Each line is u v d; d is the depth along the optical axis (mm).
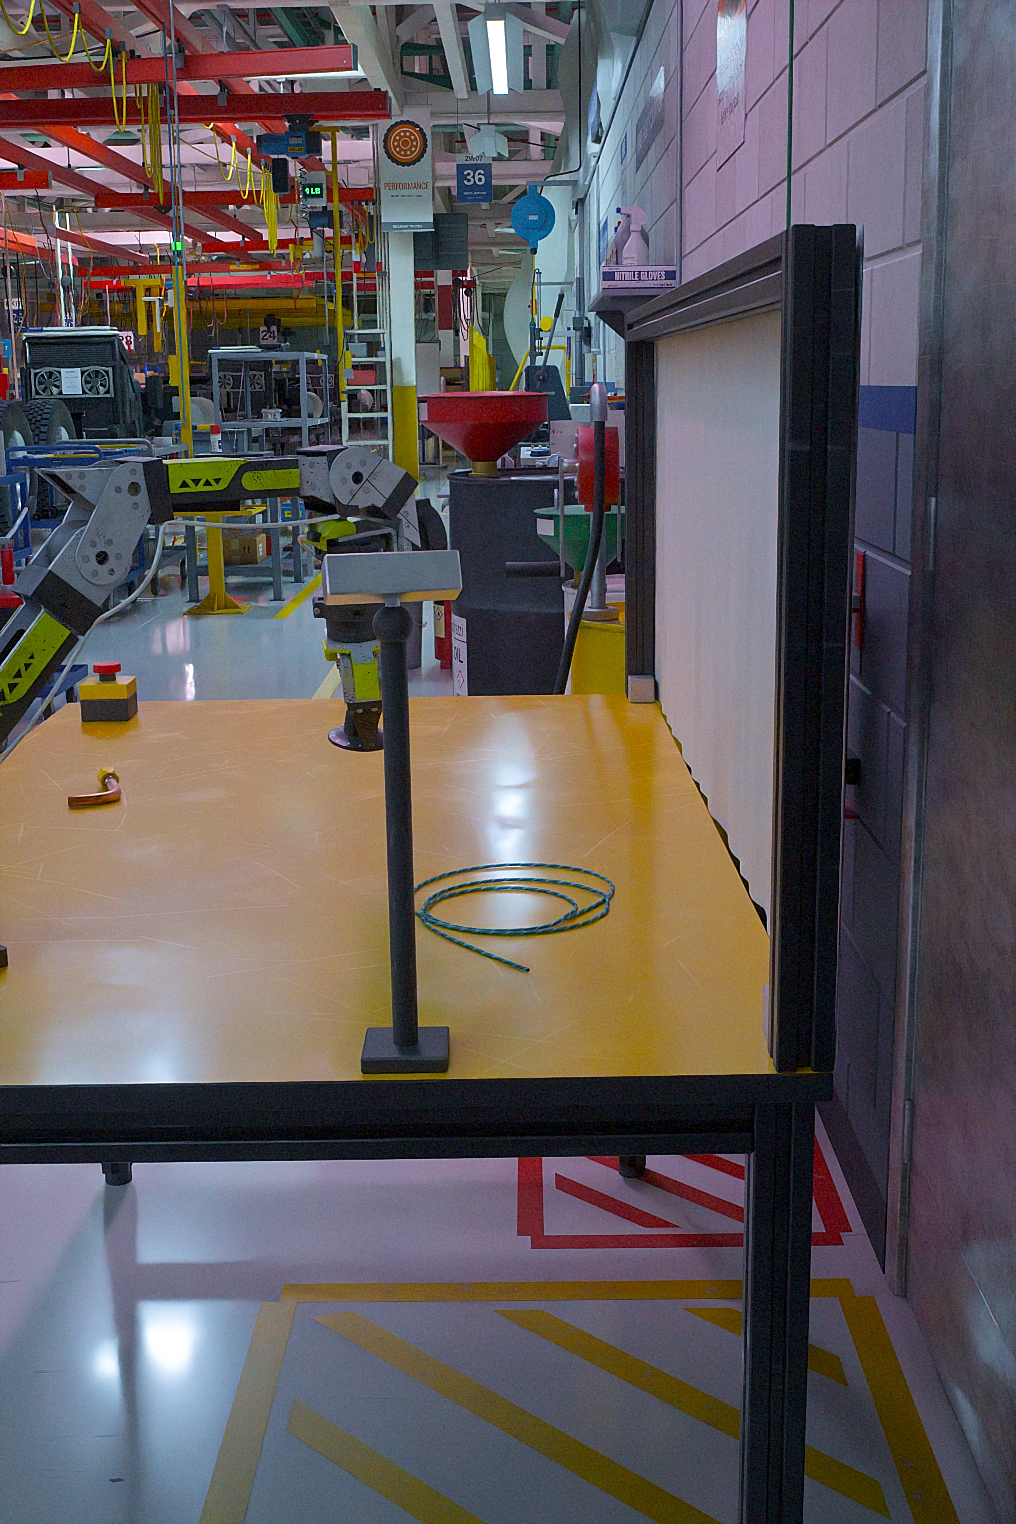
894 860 2333
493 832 1818
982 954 1927
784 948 1157
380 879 1653
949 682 2063
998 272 1821
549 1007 1308
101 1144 1198
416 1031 1207
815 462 1094
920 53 2089
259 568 10053
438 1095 1179
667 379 2321
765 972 1377
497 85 11187
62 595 1411
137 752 2244
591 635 2989
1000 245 1811
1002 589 1827
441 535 1593
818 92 2810
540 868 1681
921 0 2078
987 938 1905
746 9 3675
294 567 10974
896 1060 2316
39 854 1760
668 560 2321
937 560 2115
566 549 3454
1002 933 1844
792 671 1115
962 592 1995
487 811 1907
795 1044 1172
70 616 1416
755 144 3576
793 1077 1177
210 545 9574
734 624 1677
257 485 1483
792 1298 1225
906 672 2231
